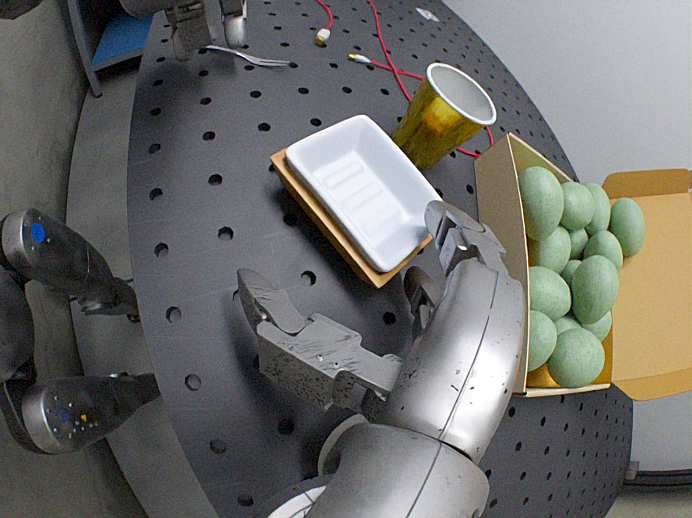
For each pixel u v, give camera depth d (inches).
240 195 8.74
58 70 21.57
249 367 7.42
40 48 13.91
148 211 7.60
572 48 13.47
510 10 16.53
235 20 7.95
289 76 10.93
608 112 13.32
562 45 14.15
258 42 11.14
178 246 7.67
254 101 9.97
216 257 7.98
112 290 17.72
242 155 9.15
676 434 8.41
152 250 7.36
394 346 8.94
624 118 12.18
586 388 8.04
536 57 17.07
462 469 2.11
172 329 6.99
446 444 2.55
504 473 8.77
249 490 6.23
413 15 17.66
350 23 14.05
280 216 8.97
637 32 7.08
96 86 32.98
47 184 24.12
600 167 15.82
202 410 6.62
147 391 19.23
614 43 9.67
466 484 2.00
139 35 32.41
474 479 2.07
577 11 10.86
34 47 12.29
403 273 9.79
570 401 11.10
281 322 4.29
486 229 6.05
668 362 6.71
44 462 10.31
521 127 16.55
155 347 6.68
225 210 8.45
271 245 8.62
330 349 4.01
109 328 28.98
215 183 9.06
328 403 4.16
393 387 3.46
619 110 12.31
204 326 7.33
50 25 13.67
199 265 7.75
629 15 6.71
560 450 10.08
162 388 6.41
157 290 7.13
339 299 8.82
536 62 17.33
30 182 19.50
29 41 10.43
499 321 3.36
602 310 8.09
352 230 7.41
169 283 7.31
